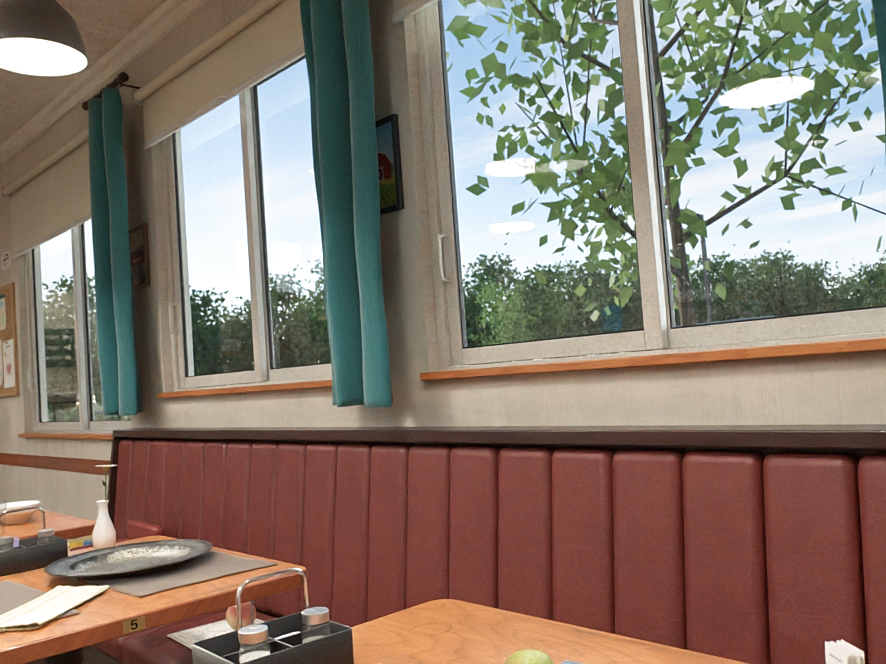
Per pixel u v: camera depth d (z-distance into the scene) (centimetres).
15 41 166.9
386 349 200.3
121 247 321.1
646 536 152.5
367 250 203.1
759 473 139.2
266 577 105.0
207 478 279.3
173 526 294.4
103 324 328.5
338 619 218.3
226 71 282.8
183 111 307.0
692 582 144.8
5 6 166.0
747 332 157.4
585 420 175.6
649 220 169.2
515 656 86.8
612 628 157.4
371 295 202.4
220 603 152.3
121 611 144.1
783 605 132.7
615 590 156.7
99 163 332.2
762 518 138.4
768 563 135.7
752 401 148.3
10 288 470.8
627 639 110.8
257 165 288.9
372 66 205.9
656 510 151.5
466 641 114.7
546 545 170.3
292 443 244.9
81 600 150.1
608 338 177.1
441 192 214.8
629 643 109.2
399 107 218.9
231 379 297.5
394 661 108.7
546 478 172.1
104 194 331.8
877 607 122.5
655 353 167.2
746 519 138.7
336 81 215.7
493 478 183.5
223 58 284.2
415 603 196.9
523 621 122.0
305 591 108.8
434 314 215.3
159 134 320.4
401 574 202.5
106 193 332.1
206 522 276.8
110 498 335.8
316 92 215.6
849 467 128.2
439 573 192.1
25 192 446.9
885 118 122.6
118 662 238.1
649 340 169.6
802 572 131.0
